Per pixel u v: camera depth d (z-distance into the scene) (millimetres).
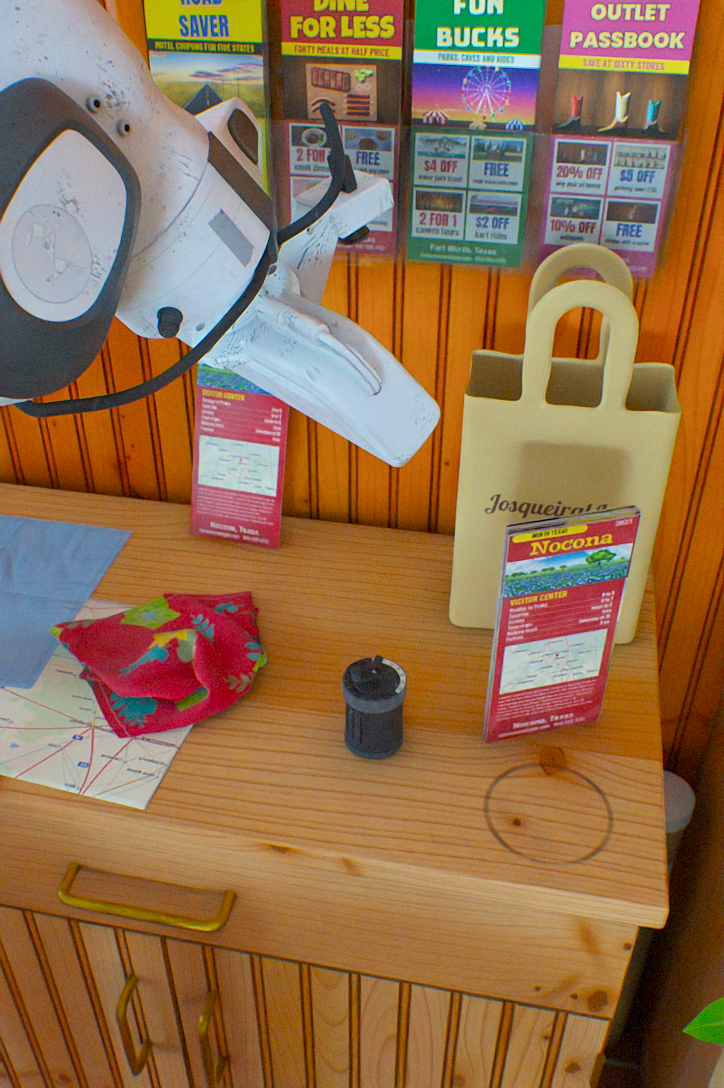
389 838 789
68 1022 1053
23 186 338
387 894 815
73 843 861
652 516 881
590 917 781
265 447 1064
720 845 1095
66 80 371
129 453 1161
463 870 766
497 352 914
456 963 851
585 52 816
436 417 483
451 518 1126
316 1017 947
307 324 434
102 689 917
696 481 1042
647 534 893
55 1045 1090
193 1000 974
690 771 1275
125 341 1077
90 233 361
